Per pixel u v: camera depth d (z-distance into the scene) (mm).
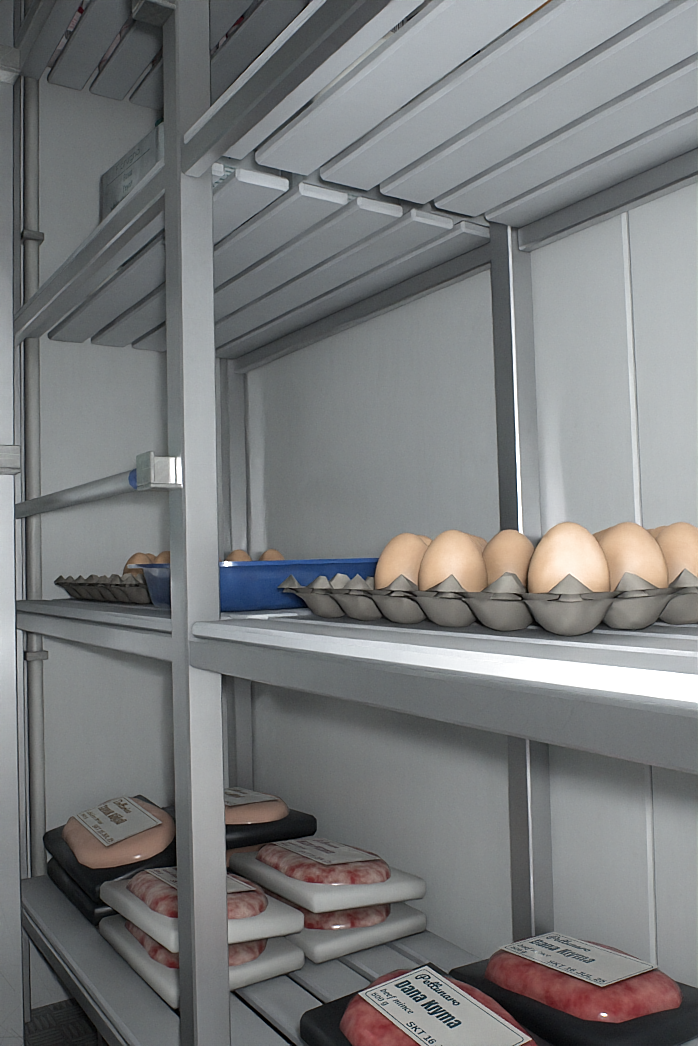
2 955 894
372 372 1135
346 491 1186
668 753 314
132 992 877
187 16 701
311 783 1261
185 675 674
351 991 869
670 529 524
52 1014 1229
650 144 706
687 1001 681
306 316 1186
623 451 801
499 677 392
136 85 1404
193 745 672
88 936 1014
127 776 1340
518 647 423
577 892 845
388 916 998
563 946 762
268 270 994
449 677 418
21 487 1239
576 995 671
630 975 688
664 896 762
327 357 1227
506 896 926
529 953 749
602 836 820
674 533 520
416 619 587
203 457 689
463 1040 617
